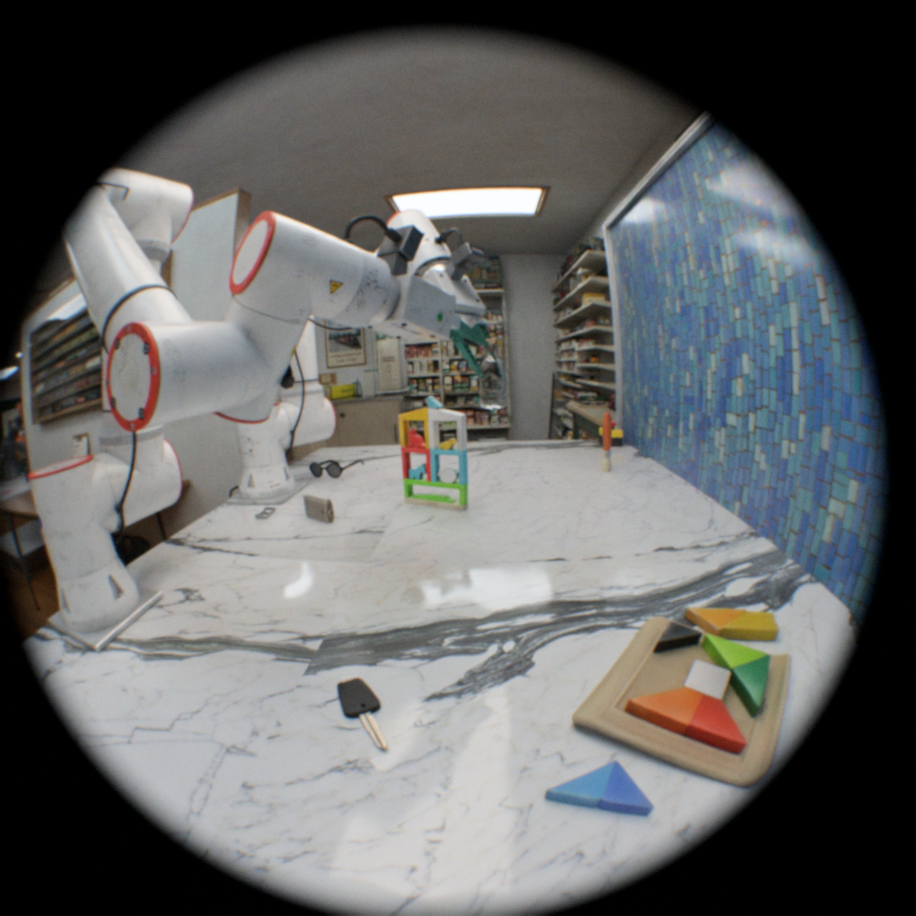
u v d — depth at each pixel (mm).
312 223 3089
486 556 606
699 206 584
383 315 395
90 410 1717
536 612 451
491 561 589
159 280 253
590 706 274
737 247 502
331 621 453
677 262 770
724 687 240
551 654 374
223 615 452
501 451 1319
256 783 217
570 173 2231
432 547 648
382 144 1843
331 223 3176
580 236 3752
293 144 1650
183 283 1481
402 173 2304
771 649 290
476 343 560
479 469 1110
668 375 950
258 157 1694
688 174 573
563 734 268
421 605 485
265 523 781
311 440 1031
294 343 344
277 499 901
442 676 357
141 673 315
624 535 632
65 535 333
